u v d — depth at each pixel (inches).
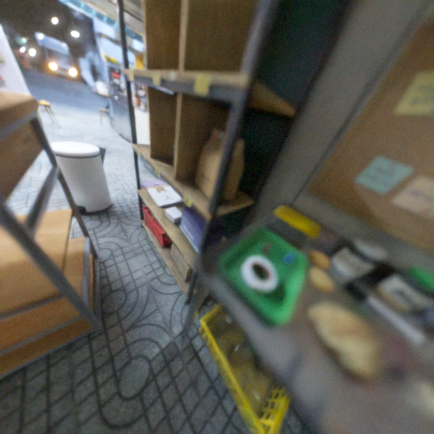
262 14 9.13
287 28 17.17
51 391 22.19
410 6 11.85
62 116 154.32
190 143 22.89
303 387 7.81
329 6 14.36
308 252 17.65
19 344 19.71
